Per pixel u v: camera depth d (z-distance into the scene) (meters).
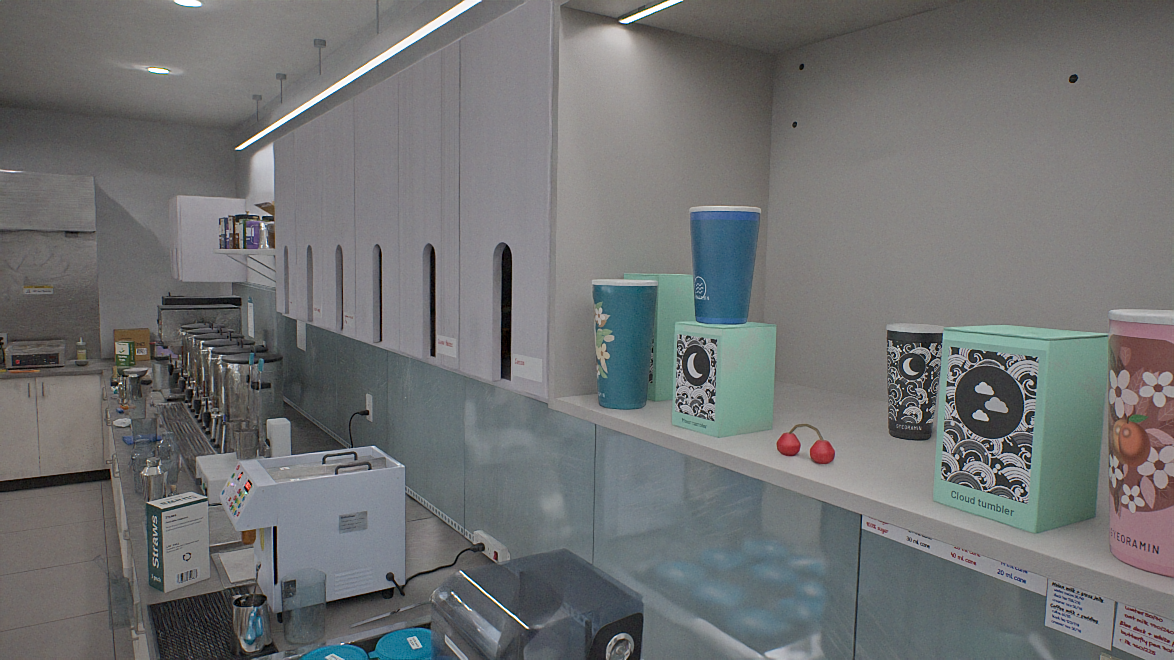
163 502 2.164
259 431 2.971
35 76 5.048
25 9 3.629
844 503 0.730
